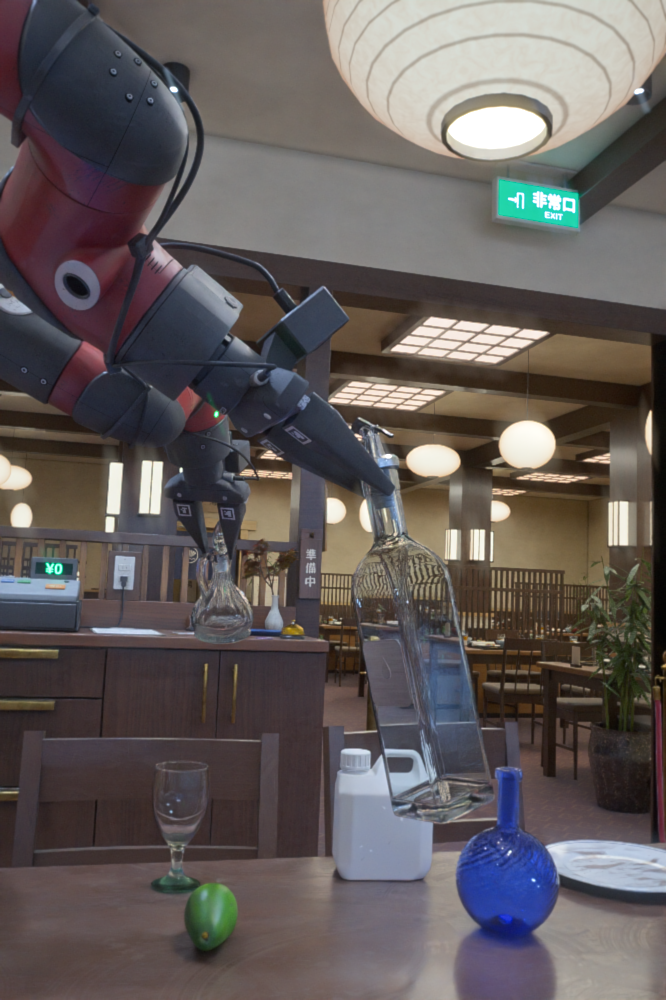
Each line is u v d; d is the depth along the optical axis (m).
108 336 0.595
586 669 5.175
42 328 0.849
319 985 0.831
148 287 0.584
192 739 1.558
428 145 1.063
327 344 3.495
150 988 0.810
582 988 0.847
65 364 0.855
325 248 3.533
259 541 3.346
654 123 3.111
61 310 0.586
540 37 0.865
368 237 3.587
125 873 1.137
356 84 1.010
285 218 3.501
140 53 0.509
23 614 2.662
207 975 0.843
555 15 0.851
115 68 0.470
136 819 2.635
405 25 0.888
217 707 2.734
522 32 0.861
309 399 0.607
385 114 1.025
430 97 0.950
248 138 3.462
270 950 0.909
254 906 1.036
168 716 2.688
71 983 0.813
